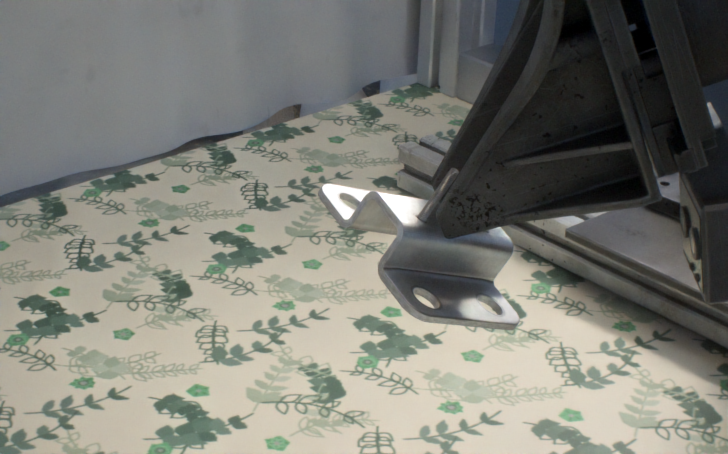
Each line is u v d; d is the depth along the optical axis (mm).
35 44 972
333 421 772
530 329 855
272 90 1114
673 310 859
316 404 786
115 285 894
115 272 908
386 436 761
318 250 936
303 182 1021
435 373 813
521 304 880
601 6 520
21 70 973
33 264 916
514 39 582
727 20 531
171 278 902
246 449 750
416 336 847
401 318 864
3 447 749
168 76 1042
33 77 980
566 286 899
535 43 548
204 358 824
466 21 1134
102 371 811
